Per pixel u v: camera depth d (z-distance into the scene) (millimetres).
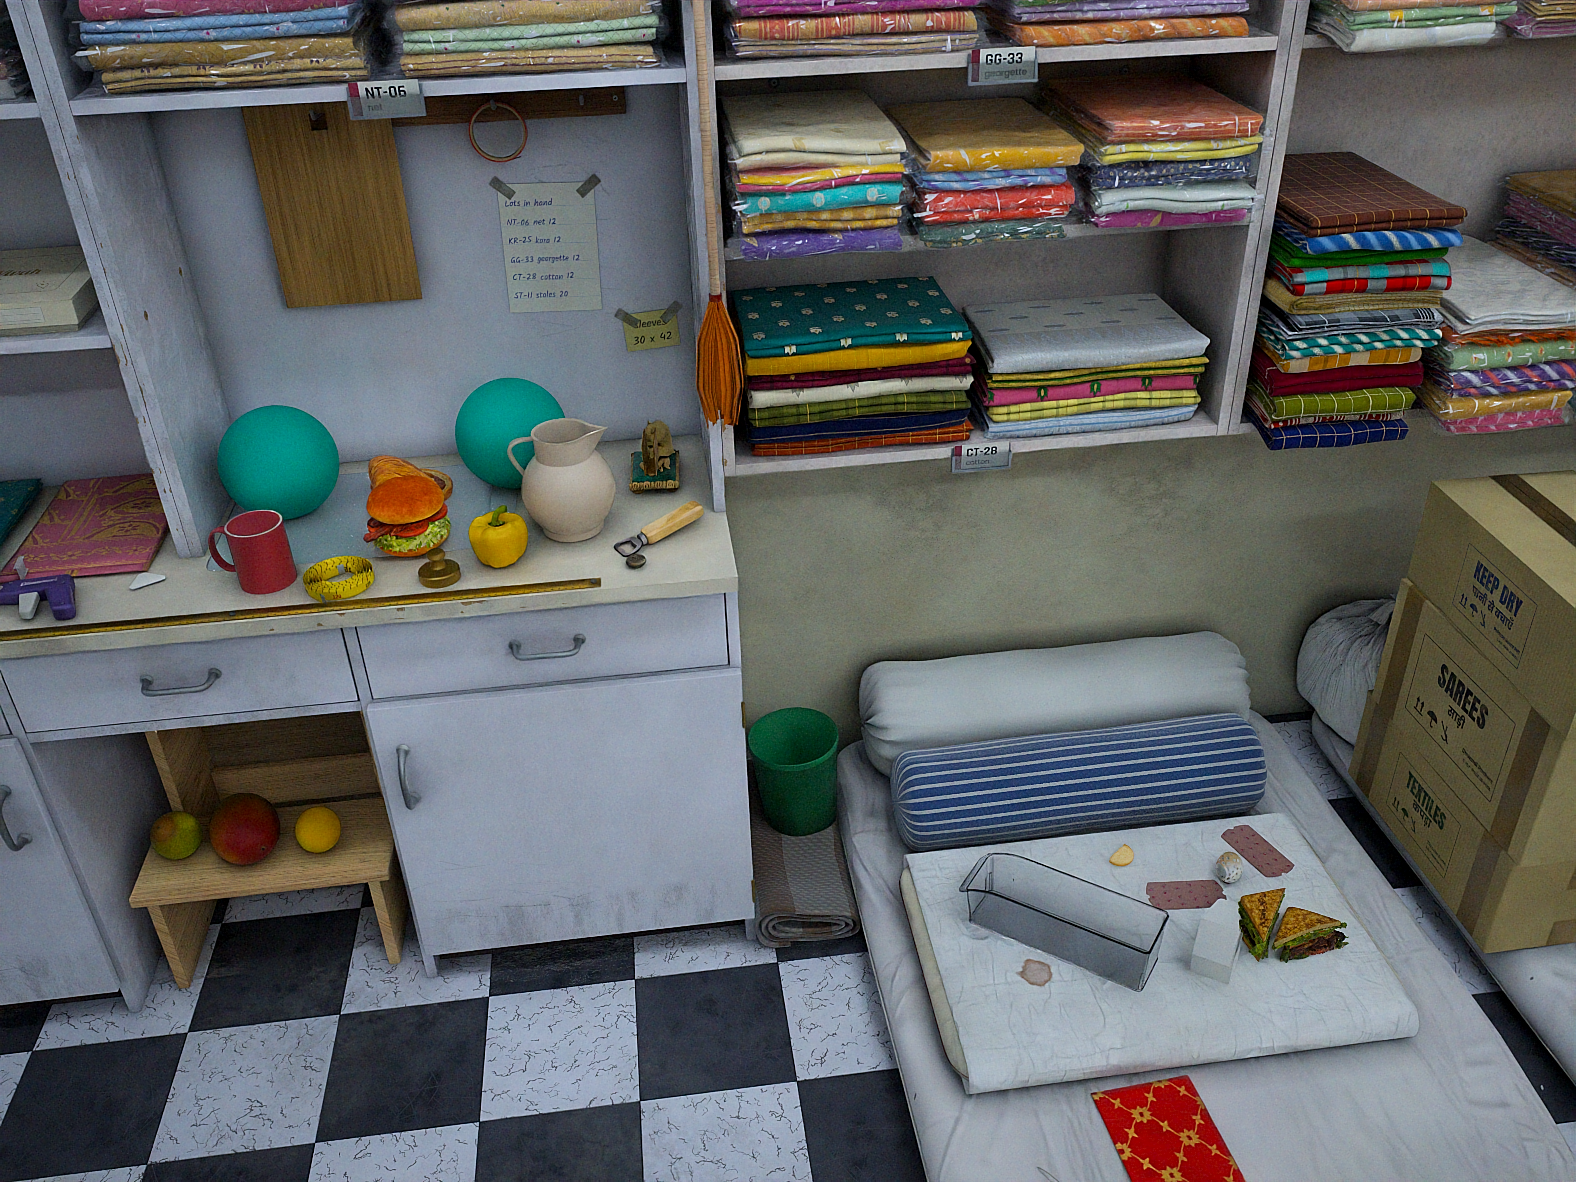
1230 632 2770
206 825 2354
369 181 2039
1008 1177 1886
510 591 1935
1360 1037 2033
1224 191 1899
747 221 1847
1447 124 2251
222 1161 2041
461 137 2056
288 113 1974
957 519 2541
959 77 2107
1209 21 1844
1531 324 2036
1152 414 2153
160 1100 2137
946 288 2287
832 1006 2262
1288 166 2147
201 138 2009
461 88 1747
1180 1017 2035
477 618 1968
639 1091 2130
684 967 2343
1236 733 2442
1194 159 1878
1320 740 2752
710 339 1909
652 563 1995
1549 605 1957
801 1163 2012
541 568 1991
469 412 2114
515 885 2225
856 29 1786
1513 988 2190
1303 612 2767
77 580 1996
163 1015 2283
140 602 1939
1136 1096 1989
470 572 1986
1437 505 2222
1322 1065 2030
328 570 1972
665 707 2075
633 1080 2146
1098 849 2348
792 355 2017
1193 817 2458
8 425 2199
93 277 1810
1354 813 2632
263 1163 2036
